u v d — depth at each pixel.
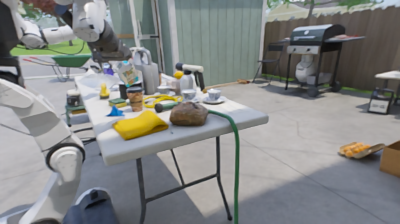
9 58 0.937
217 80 5.267
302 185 1.848
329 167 2.072
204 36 4.833
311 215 1.572
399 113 3.200
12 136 2.982
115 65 1.002
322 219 1.545
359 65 4.169
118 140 0.929
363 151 2.088
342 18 4.278
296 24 5.032
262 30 5.455
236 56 5.331
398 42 3.724
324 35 3.759
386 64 3.873
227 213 1.515
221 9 4.854
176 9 4.433
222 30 4.990
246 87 4.934
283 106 3.648
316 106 3.584
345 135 2.642
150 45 4.953
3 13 0.875
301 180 1.905
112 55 0.908
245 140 2.587
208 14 4.750
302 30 4.059
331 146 2.416
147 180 1.967
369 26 3.976
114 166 2.201
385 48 3.853
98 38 0.760
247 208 1.627
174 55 4.629
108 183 1.964
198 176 1.983
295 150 2.352
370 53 4.016
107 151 0.848
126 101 1.381
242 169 2.059
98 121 1.139
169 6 4.362
